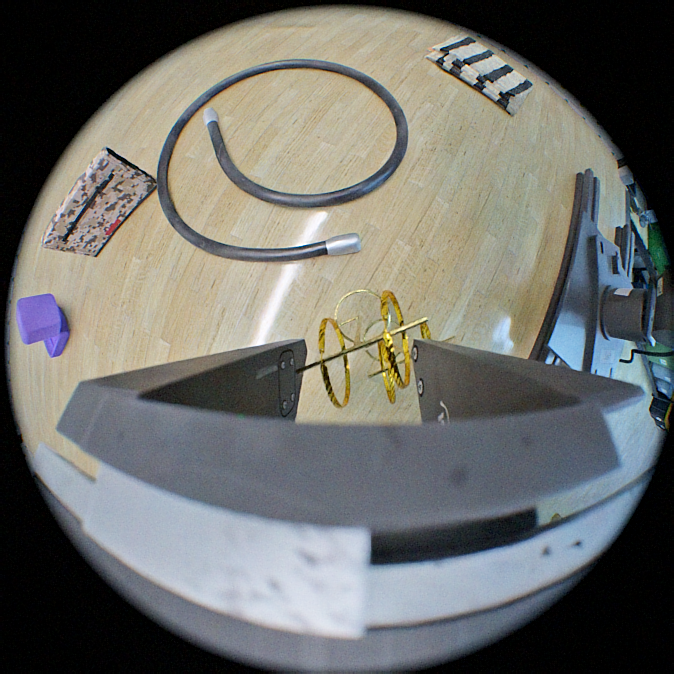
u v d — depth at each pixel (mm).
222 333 210
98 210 141
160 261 197
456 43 143
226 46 147
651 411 1370
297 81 171
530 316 220
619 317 149
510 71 147
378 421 228
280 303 209
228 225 196
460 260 209
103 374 210
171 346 210
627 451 1487
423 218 202
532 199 200
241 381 52
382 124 185
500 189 198
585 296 182
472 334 220
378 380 222
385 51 163
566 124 178
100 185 120
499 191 199
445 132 187
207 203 191
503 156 192
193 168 184
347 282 208
